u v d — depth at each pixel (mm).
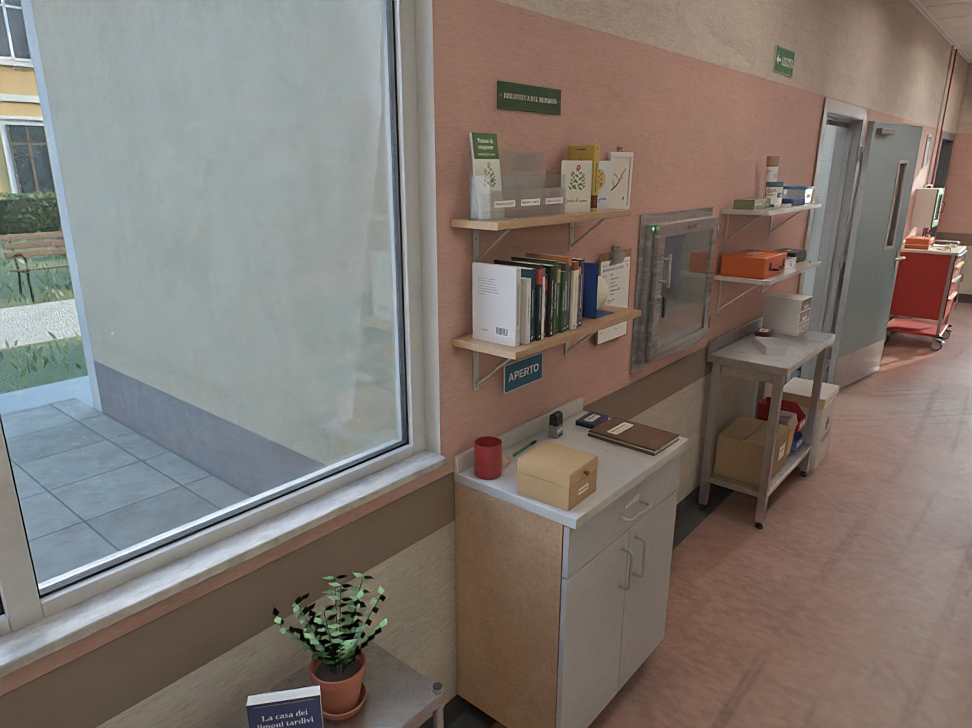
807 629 2625
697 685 2342
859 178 4882
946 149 8614
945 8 5490
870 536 3284
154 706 1336
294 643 1589
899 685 2343
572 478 1695
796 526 3375
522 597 1862
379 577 1775
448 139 1672
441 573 1980
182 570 1339
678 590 2865
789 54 3404
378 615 1800
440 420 1850
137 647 1285
